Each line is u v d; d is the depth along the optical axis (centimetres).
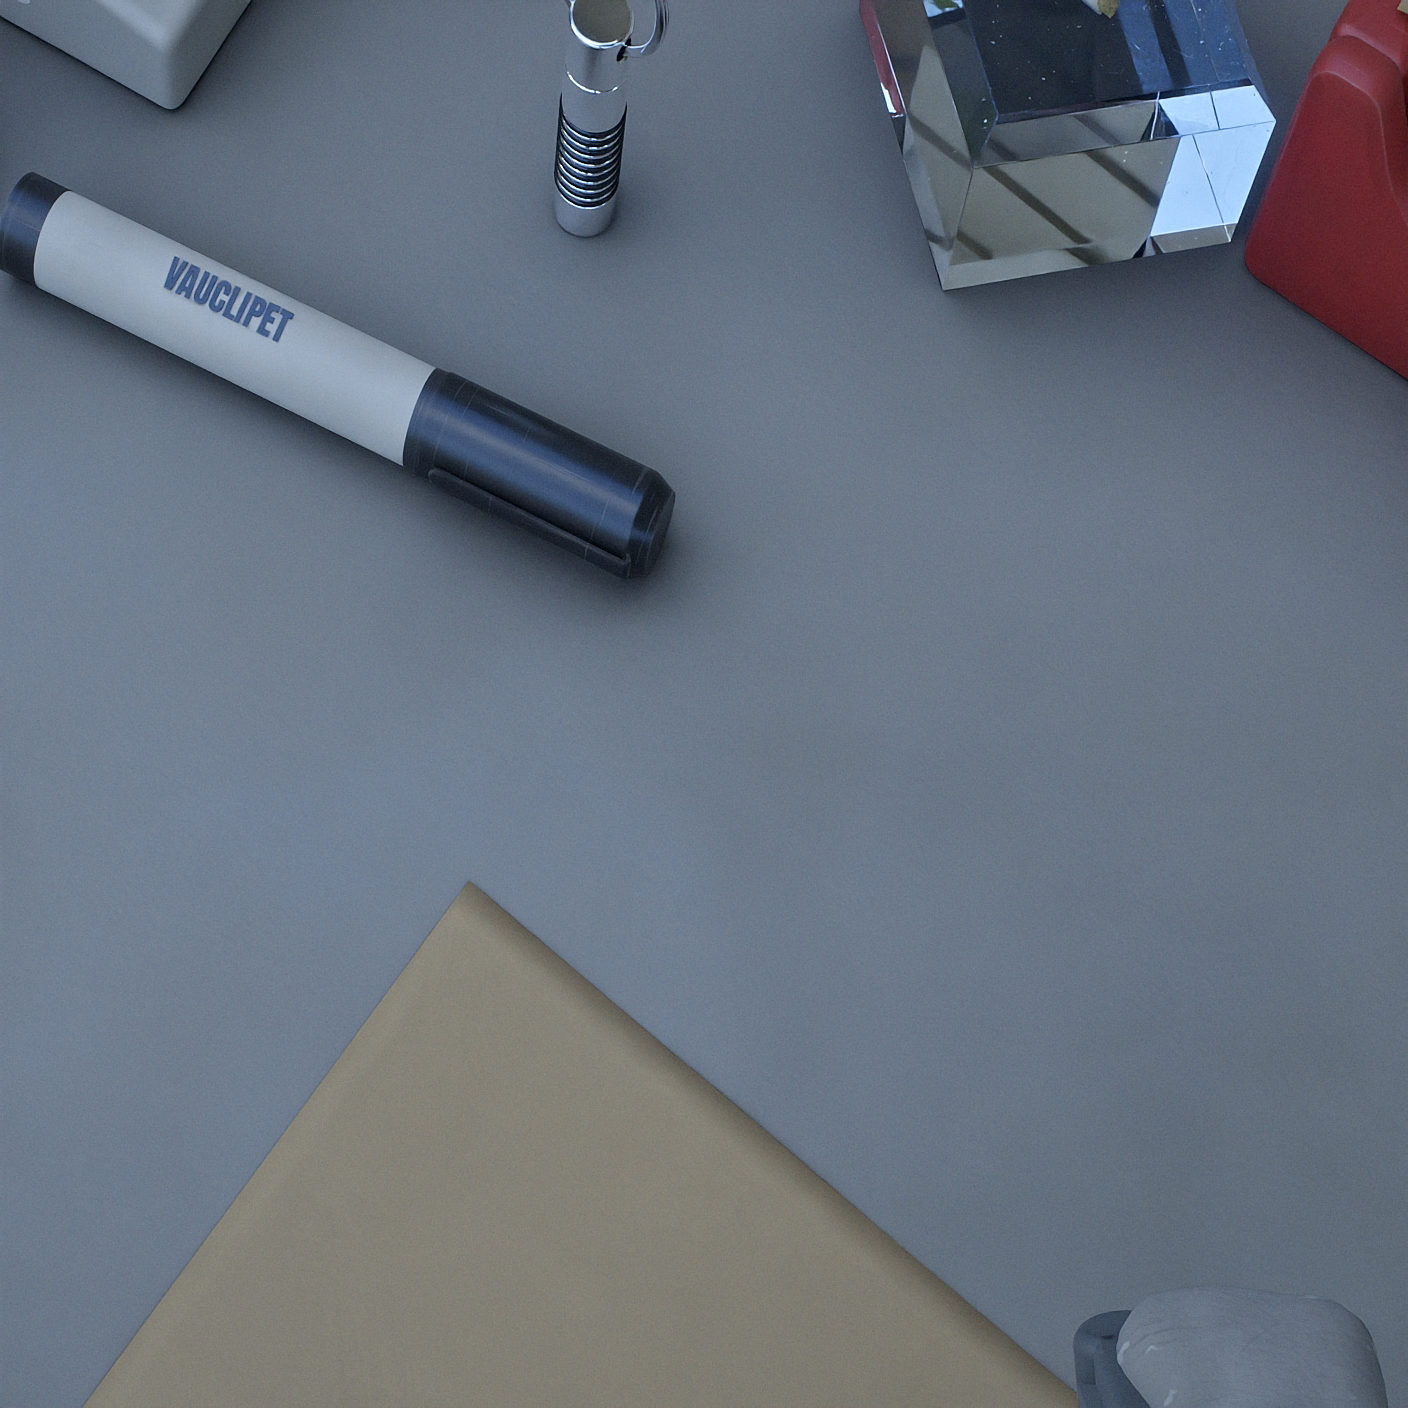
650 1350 45.3
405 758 49.5
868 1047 48.1
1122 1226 47.2
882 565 52.3
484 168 55.2
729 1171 46.8
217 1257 45.2
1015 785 50.6
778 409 53.5
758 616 51.5
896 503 52.9
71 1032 46.6
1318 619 52.9
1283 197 54.0
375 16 56.5
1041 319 55.1
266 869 48.3
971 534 52.8
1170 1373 11.9
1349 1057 49.0
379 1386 44.6
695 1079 47.4
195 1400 44.2
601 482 50.2
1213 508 53.7
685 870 49.1
